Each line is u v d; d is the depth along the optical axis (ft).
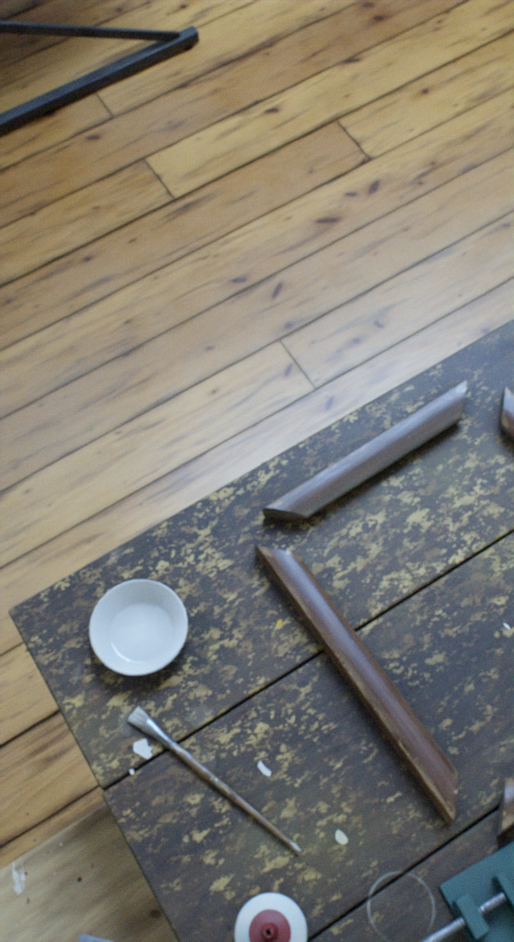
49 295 7.144
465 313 6.988
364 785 2.800
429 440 3.260
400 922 2.647
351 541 3.115
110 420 6.691
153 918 3.027
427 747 2.770
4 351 6.948
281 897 2.408
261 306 7.055
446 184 7.487
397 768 2.817
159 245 7.311
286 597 3.042
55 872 3.089
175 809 2.784
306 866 2.712
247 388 6.772
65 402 6.759
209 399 6.742
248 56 8.110
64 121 7.856
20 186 7.583
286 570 2.999
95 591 3.066
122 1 8.424
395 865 2.708
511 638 2.970
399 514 3.151
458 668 2.935
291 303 7.060
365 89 7.922
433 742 2.785
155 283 7.165
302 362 6.851
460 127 7.728
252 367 6.842
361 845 2.732
